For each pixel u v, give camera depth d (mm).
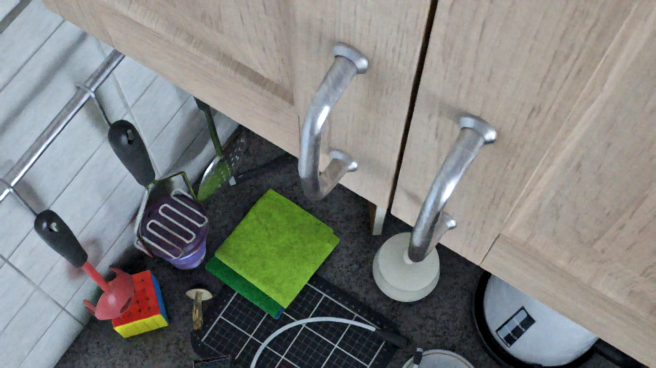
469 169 448
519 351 1030
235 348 1083
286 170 1183
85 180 876
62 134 784
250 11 452
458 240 542
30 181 778
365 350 1084
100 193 925
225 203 1162
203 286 1085
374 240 1145
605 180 388
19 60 663
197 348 1082
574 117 354
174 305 1106
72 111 699
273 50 482
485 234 508
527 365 1060
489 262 543
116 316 957
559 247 482
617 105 341
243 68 526
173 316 1101
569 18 301
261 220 1137
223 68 532
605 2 283
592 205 413
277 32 462
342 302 1108
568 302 522
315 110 415
